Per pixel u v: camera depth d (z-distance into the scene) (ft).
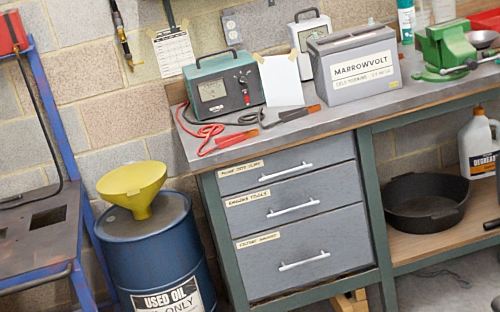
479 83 7.399
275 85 7.850
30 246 7.415
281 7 8.766
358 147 7.506
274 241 7.687
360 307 8.516
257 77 7.959
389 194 9.216
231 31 8.566
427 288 9.134
